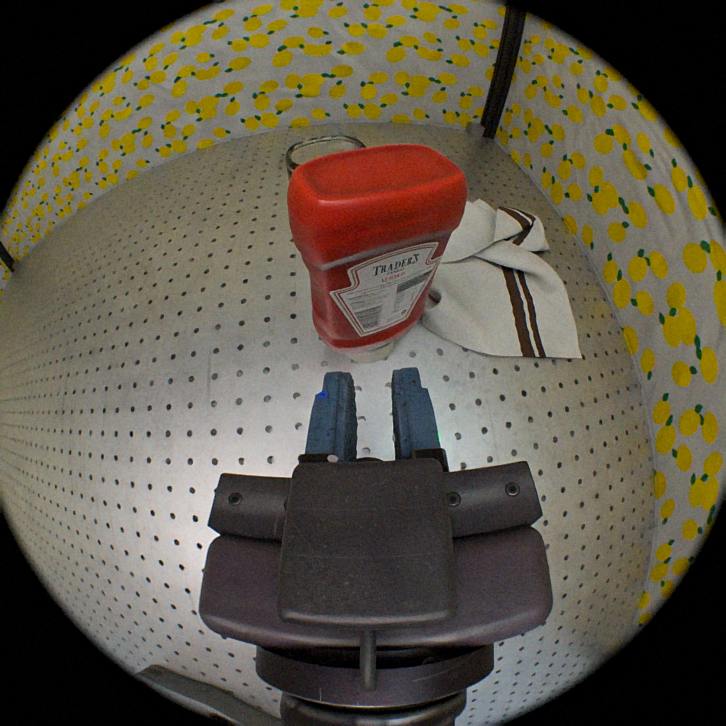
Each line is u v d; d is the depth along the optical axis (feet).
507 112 1.197
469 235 0.953
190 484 0.666
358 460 0.202
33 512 0.469
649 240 0.618
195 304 0.881
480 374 0.811
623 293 0.858
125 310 0.874
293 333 0.845
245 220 1.037
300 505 0.168
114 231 1.078
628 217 0.696
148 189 1.217
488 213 0.990
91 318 0.862
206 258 0.959
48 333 0.833
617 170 0.637
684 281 0.478
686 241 0.405
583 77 0.440
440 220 0.378
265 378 0.791
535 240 0.968
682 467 0.487
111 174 1.198
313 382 0.791
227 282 0.914
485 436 0.743
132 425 0.714
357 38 0.819
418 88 1.203
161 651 0.382
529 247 0.975
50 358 0.782
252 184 1.143
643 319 0.759
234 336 0.837
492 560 0.176
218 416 0.745
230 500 0.239
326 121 1.425
